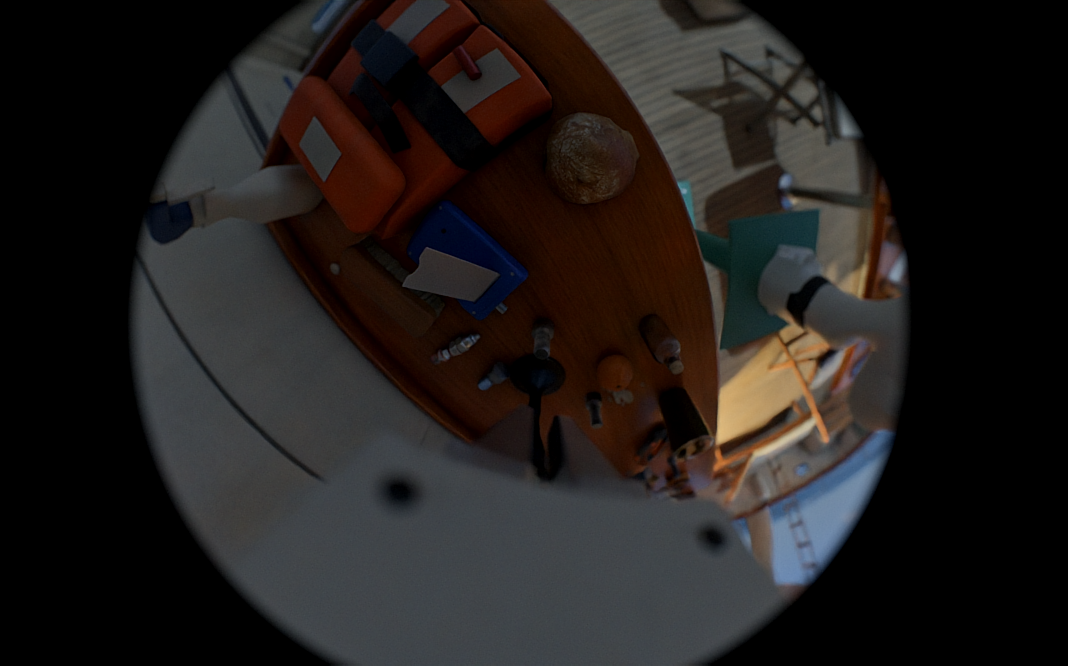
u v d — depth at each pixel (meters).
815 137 0.414
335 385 0.298
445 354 0.354
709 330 0.296
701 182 0.816
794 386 1.405
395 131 0.151
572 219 0.248
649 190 0.215
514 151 0.214
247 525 0.088
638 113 0.169
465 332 0.351
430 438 0.415
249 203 0.134
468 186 0.240
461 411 0.464
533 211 0.249
